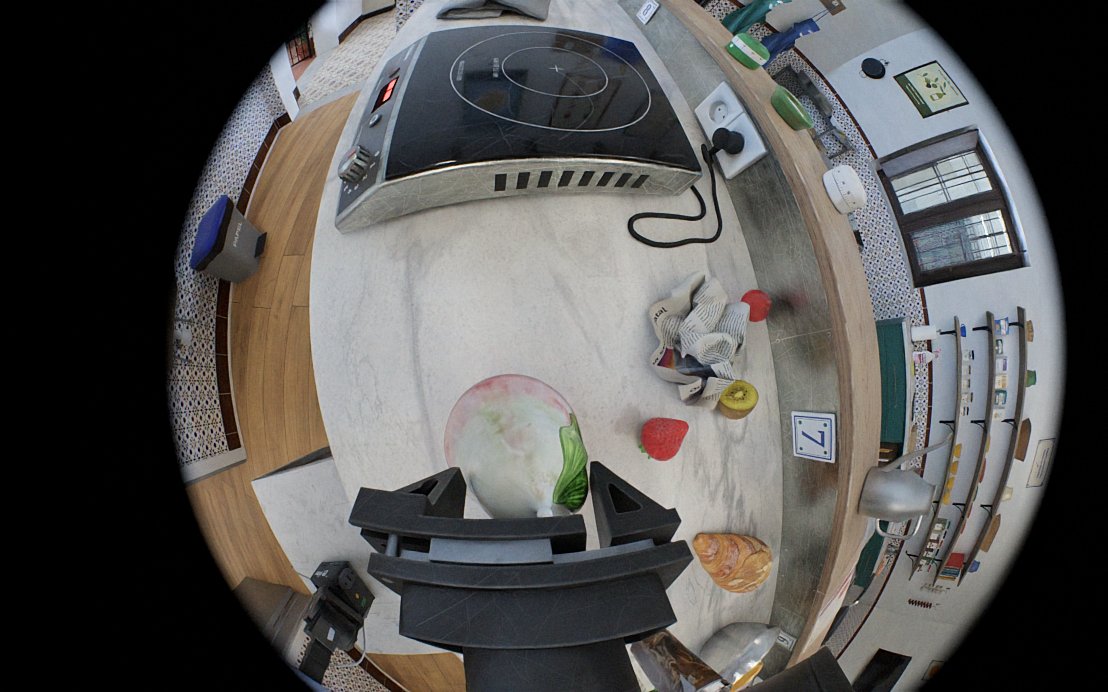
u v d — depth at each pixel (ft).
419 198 0.551
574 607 0.177
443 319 0.669
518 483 0.330
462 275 0.696
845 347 0.783
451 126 0.488
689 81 1.077
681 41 0.949
